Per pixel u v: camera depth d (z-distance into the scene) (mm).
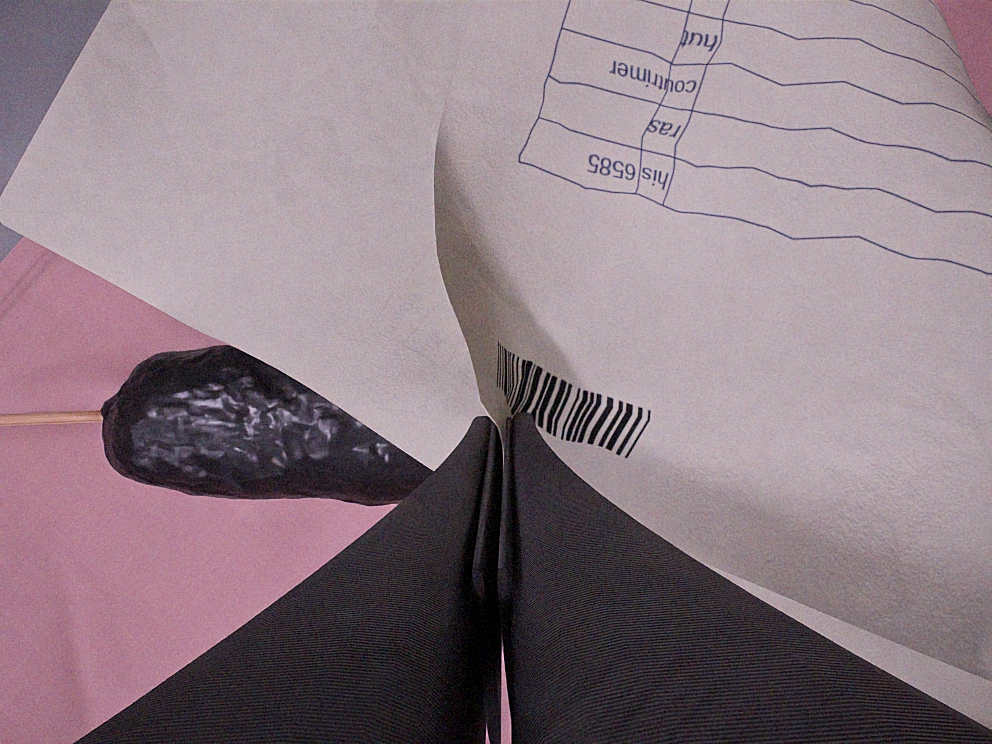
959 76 133
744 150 136
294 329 154
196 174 187
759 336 131
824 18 135
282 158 180
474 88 145
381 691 50
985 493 111
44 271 191
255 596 175
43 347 189
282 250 169
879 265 125
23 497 184
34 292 191
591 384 142
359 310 154
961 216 122
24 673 179
